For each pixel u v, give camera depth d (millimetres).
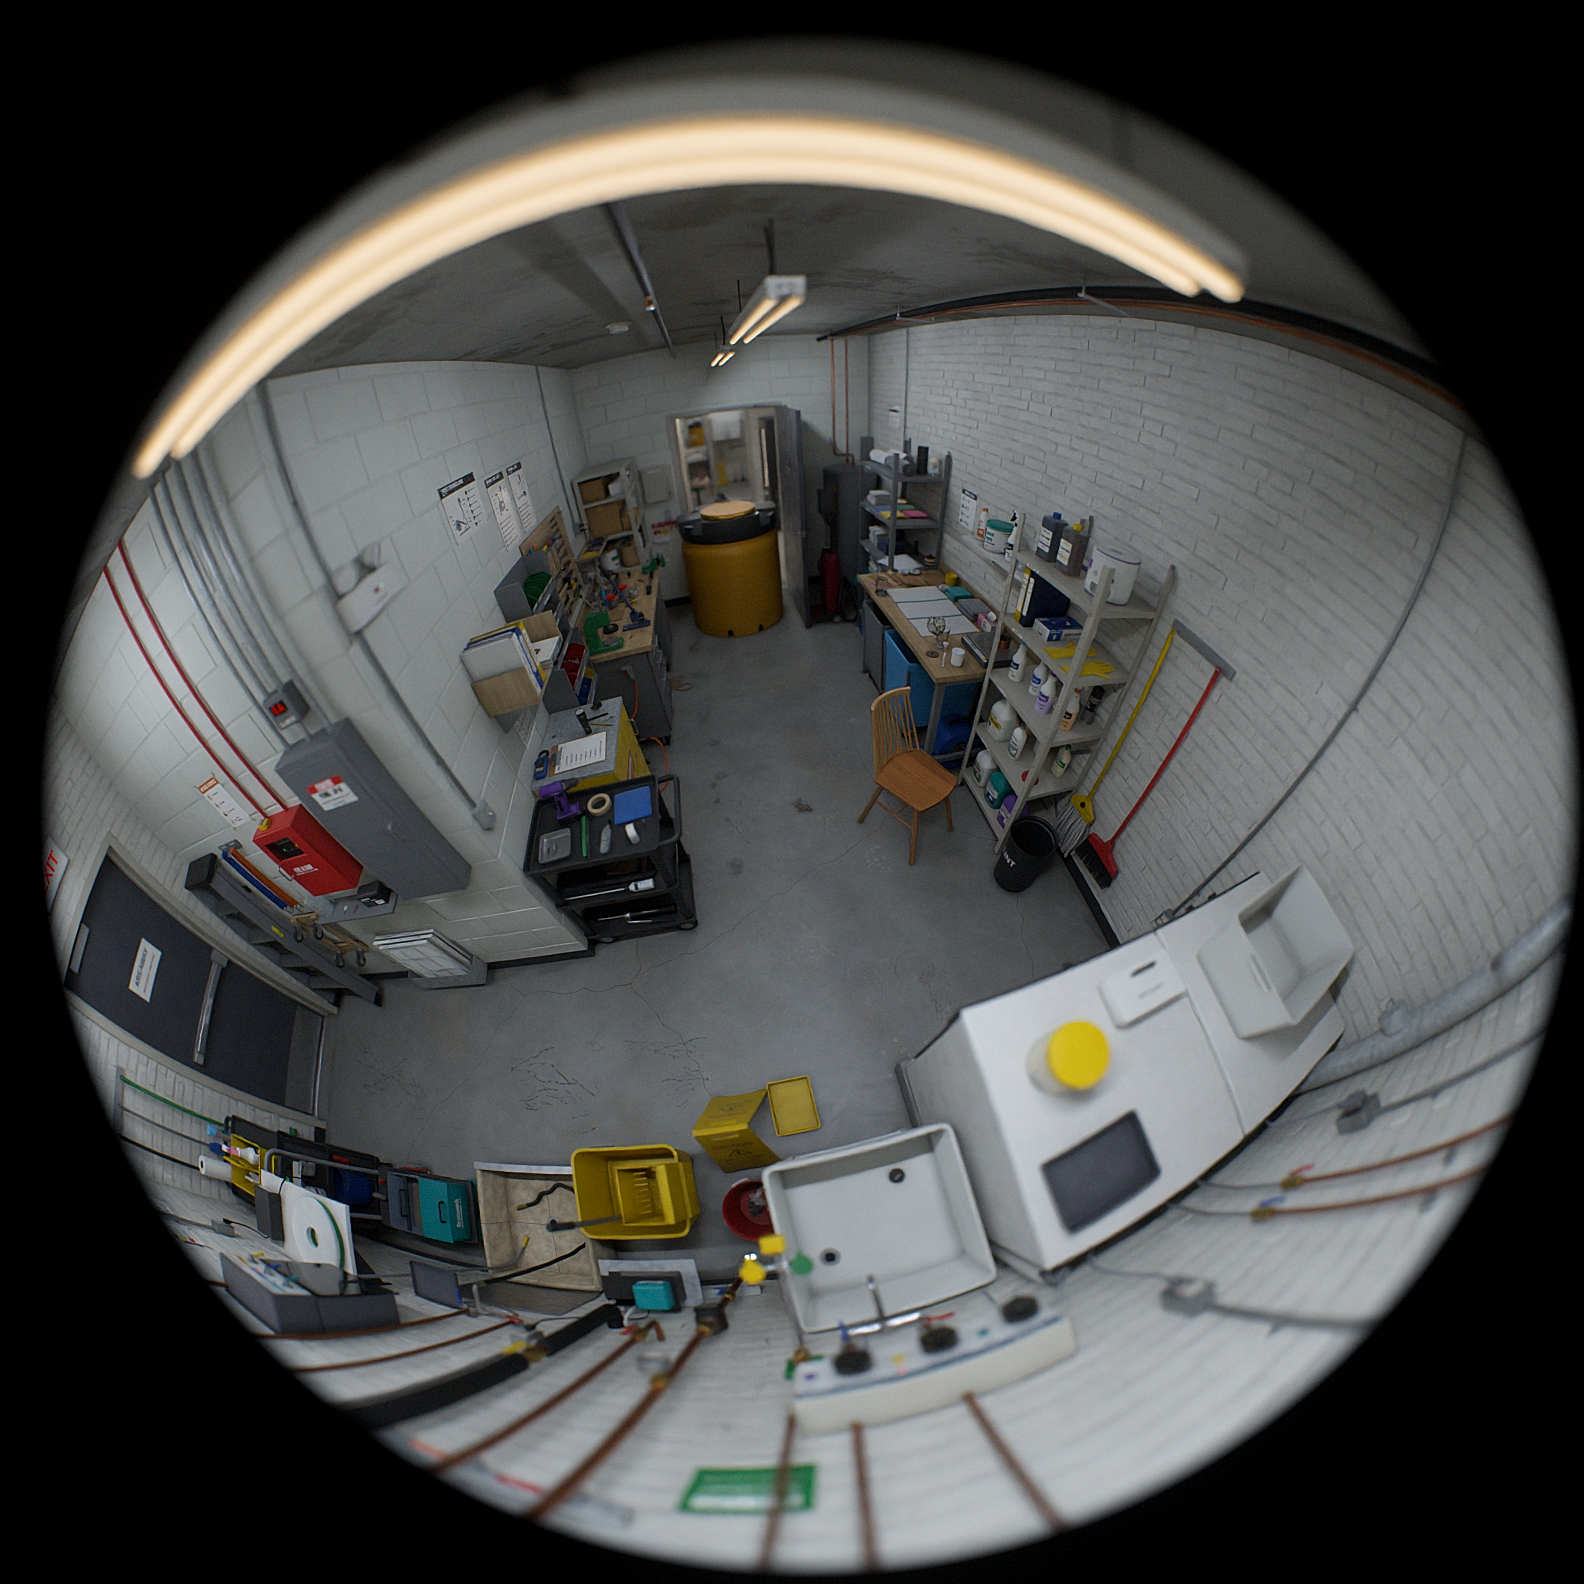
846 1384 392
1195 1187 783
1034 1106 895
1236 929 899
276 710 783
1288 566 881
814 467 4161
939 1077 1341
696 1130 1371
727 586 4056
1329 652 827
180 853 917
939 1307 772
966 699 3195
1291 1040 832
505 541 1892
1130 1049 945
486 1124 1738
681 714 3727
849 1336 648
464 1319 601
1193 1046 911
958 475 2743
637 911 2365
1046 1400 256
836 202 472
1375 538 514
